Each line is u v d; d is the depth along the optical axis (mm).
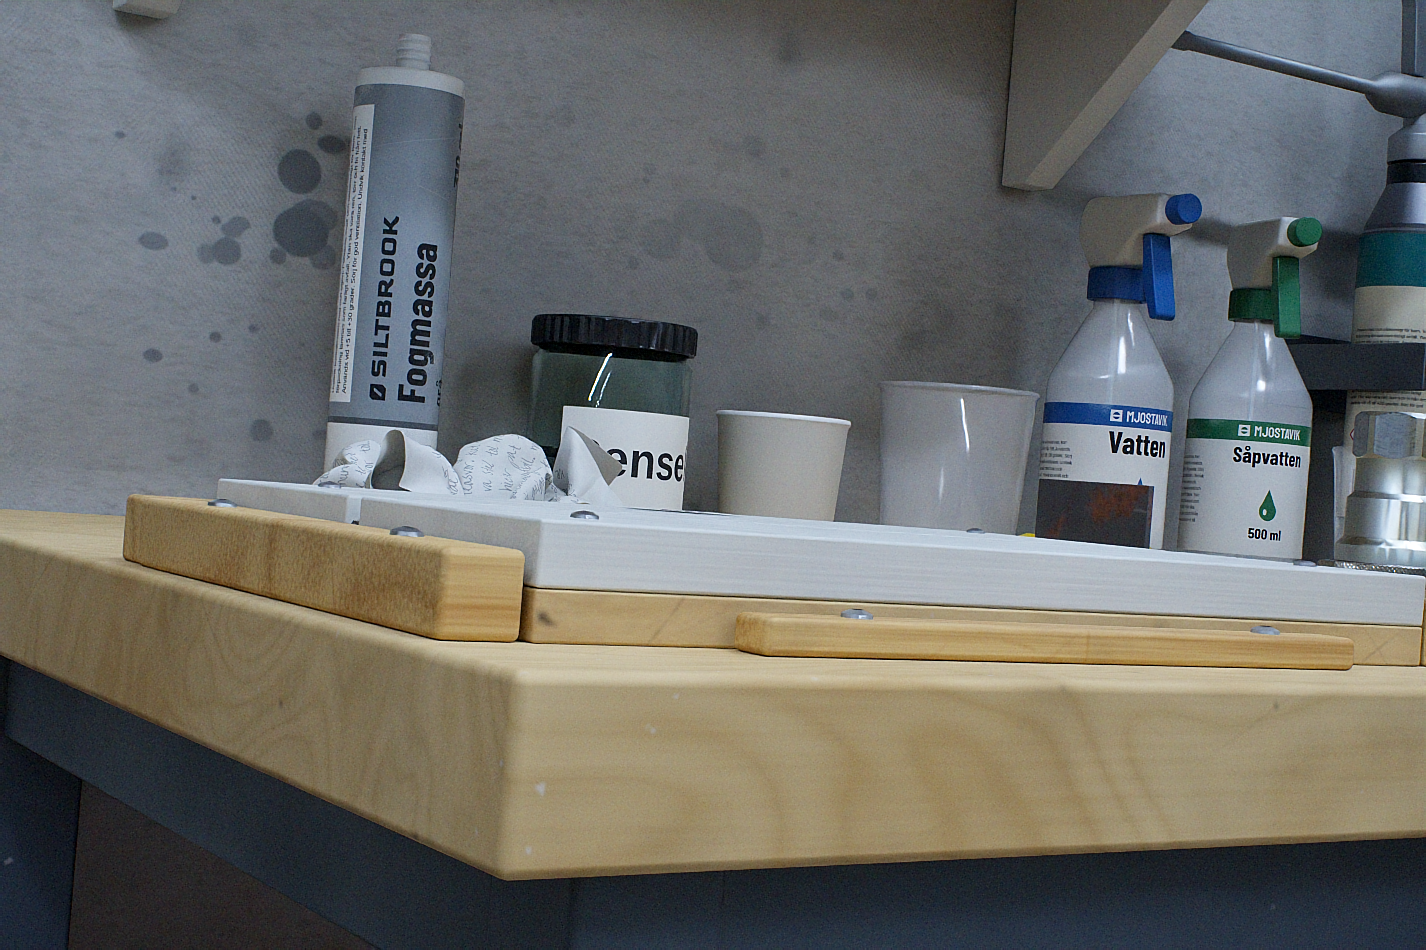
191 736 520
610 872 391
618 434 966
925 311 1199
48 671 629
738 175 1121
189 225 951
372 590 451
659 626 453
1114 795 464
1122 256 1175
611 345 966
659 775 396
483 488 826
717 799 403
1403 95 1298
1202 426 1230
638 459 970
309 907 562
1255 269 1227
